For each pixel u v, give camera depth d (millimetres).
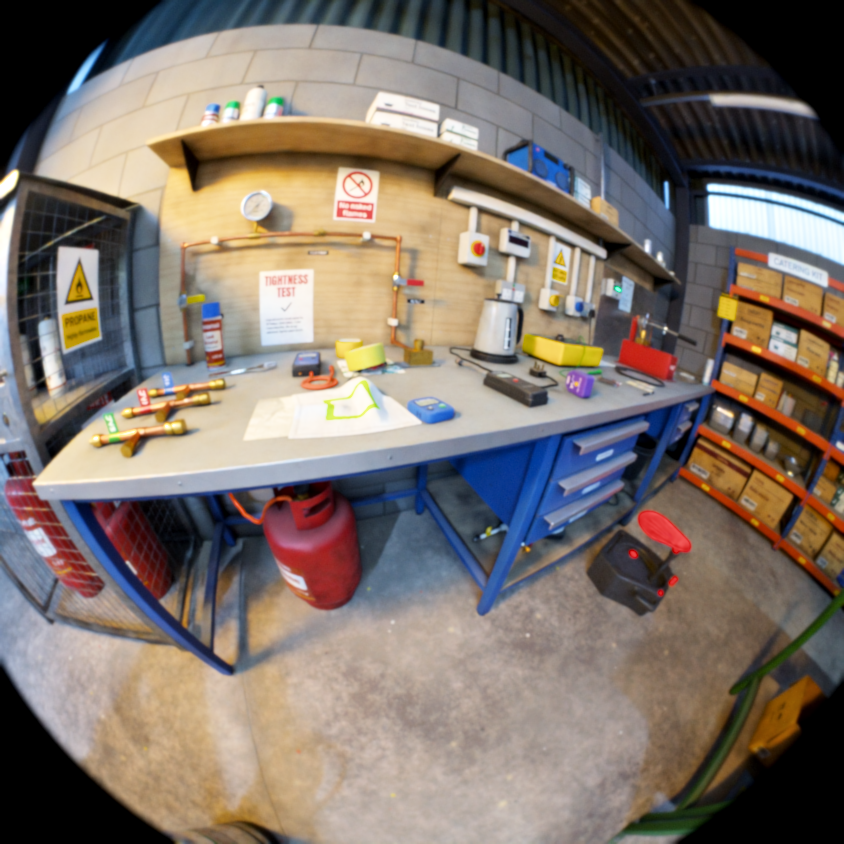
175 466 271
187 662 494
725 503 1348
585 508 760
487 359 933
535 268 1187
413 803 247
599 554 1027
